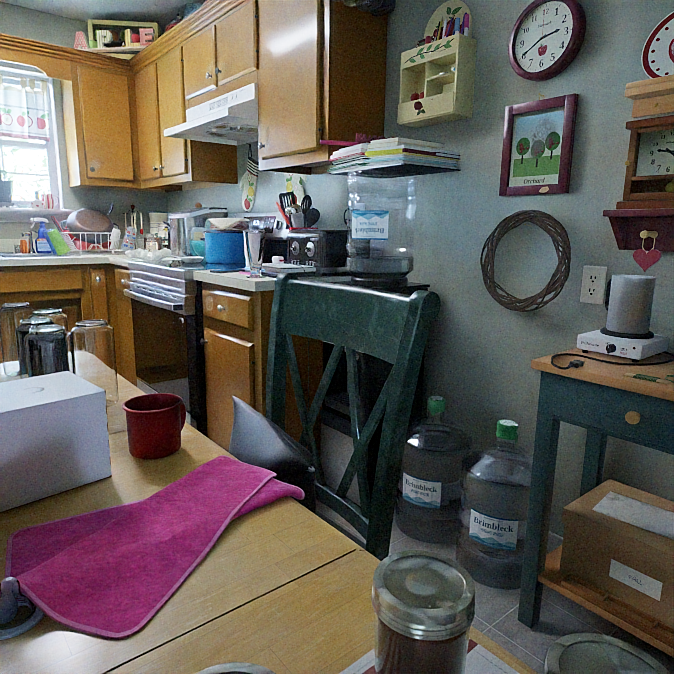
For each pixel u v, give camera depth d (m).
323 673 0.413
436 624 0.337
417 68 1.959
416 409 2.110
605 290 1.577
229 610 0.479
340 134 2.069
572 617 1.523
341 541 0.588
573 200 1.621
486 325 1.924
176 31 2.871
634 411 1.161
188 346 2.380
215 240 2.755
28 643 0.438
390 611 0.347
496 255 1.857
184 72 2.897
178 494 0.666
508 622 1.500
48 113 3.544
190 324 2.369
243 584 0.514
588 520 1.375
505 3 1.722
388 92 2.168
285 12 2.121
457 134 1.927
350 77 2.054
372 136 2.174
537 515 1.417
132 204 3.954
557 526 1.792
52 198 3.609
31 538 0.580
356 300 1.115
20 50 3.105
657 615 1.272
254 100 2.384
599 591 1.359
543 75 1.611
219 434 2.351
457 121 1.920
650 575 1.274
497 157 1.809
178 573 0.525
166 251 3.324
